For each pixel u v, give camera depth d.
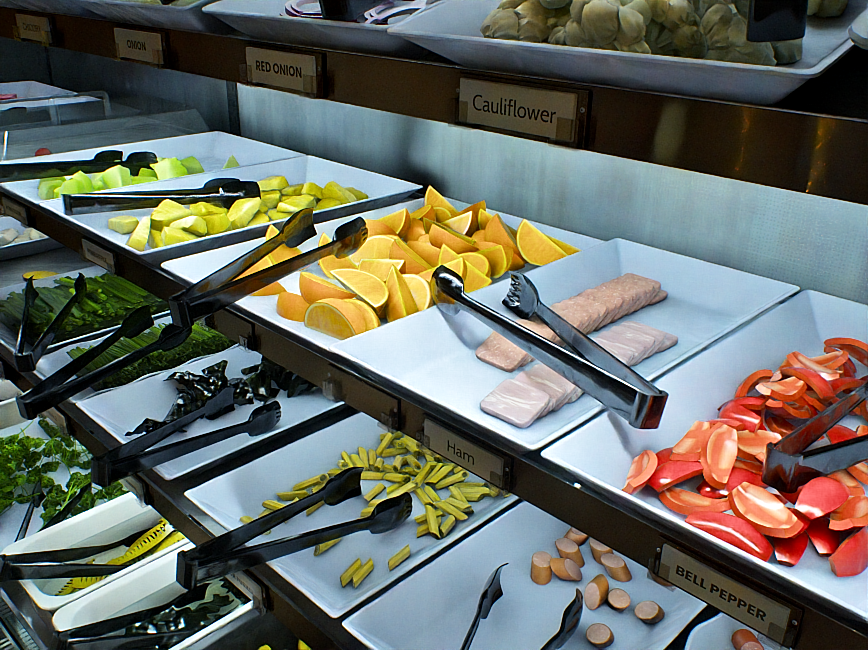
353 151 1.360
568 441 0.563
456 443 0.629
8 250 1.586
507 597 0.775
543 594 0.780
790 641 0.471
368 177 1.251
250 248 0.983
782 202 0.882
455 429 0.632
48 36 0.842
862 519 0.502
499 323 0.689
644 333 0.778
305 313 0.802
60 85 2.105
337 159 1.395
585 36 0.393
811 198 0.859
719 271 0.890
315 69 0.560
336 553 0.828
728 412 0.630
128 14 0.701
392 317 0.812
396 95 0.516
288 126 1.467
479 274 0.895
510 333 0.677
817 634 0.460
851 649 0.448
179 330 1.150
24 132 1.597
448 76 0.481
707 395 0.667
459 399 0.683
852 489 0.556
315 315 0.793
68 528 1.155
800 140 0.351
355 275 0.836
